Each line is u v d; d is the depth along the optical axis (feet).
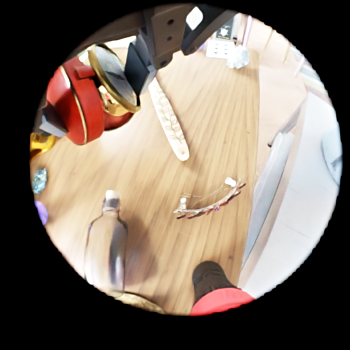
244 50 0.776
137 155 0.610
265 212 1.595
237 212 0.494
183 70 0.886
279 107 3.013
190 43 0.215
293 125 1.904
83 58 0.250
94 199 0.526
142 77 0.270
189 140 0.637
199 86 0.805
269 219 1.005
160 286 0.395
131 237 0.465
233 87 0.797
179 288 0.392
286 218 0.904
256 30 5.340
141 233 0.471
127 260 0.431
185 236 0.464
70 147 0.642
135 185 0.549
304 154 1.122
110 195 0.446
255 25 5.773
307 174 1.040
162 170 0.575
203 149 0.614
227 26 3.128
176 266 0.423
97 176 0.570
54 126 0.203
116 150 0.624
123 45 1.074
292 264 0.760
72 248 0.441
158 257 0.436
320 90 3.371
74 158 0.613
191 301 0.372
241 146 0.616
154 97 0.716
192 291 0.387
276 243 0.836
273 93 3.231
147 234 0.469
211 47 1.022
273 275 0.745
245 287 0.729
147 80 0.276
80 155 0.619
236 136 0.640
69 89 0.215
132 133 0.664
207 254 0.437
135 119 0.703
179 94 0.777
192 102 0.746
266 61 3.940
